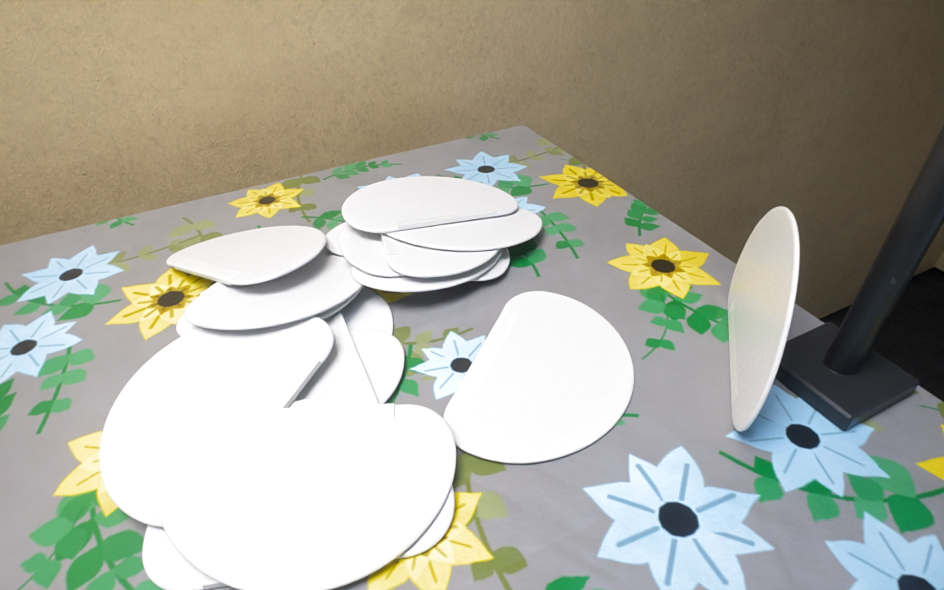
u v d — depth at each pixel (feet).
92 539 0.888
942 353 4.864
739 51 2.885
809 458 0.962
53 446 1.032
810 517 0.879
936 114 4.094
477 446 0.989
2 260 1.519
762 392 0.897
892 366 1.066
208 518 0.856
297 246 1.358
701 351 1.170
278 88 2.009
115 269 1.469
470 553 0.854
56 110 1.754
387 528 0.858
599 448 0.994
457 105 2.358
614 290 1.336
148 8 1.712
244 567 0.809
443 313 1.290
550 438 1.000
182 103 1.900
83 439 1.042
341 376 1.108
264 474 0.909
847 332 1.009
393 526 0.861
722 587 0.802
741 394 1.005
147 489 0.903
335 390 1.081
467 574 0.830
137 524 0.906
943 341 4.977
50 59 1.676
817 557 0.830
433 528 0.873
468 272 1.321
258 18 1.858
